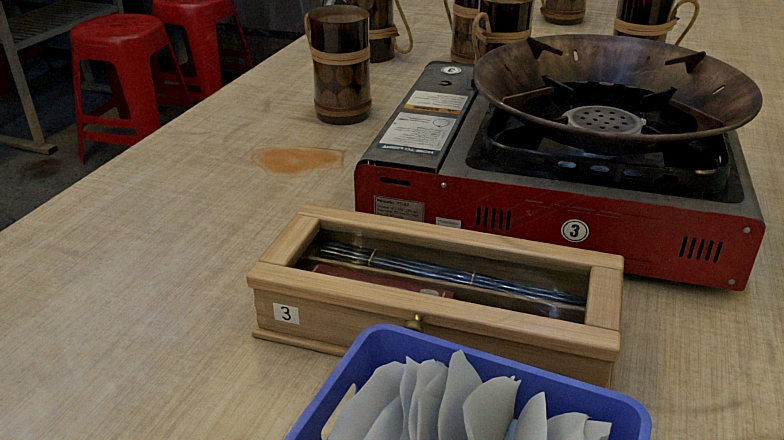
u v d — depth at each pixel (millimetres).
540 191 599
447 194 628
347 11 906
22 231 703
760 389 516
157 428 487
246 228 706
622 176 602
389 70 1094
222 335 569
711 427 486
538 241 627
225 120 933
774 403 504
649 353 549
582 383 406
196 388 519
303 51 1173
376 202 656
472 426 355
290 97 1001
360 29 859
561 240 619
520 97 622
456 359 401
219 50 2899
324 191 769
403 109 735
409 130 689
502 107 612
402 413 391
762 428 485
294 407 503
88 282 630
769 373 530
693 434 481
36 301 607
